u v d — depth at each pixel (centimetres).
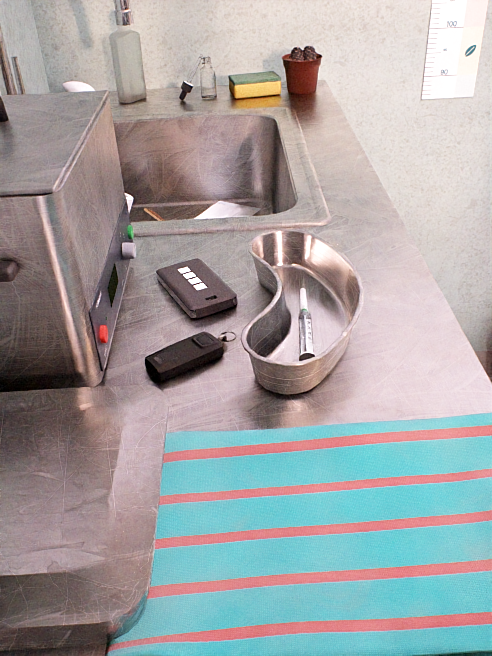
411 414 52.3
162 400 48.8
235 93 131.8
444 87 146.8
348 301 64.6
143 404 48.4
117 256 64.6
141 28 138.0
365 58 143.0
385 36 140.5
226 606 37.9
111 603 35.0
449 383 55.4
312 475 46.1
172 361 57.5
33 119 58.6
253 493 45.1
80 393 50.0
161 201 131.2
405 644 35.2
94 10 135.7
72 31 137.9
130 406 48.0
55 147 51.8
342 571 39.7
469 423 48.1
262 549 41.2
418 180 159.7
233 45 140.5
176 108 128.9
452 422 48.3
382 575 39.3
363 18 138.3
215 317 65.4
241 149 126.2
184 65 142.5
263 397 54.9
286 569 40.0
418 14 138.2
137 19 137.0
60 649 37.2
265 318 58.0
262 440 48.0
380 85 146.4
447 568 39.5
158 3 135.4
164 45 140.0
